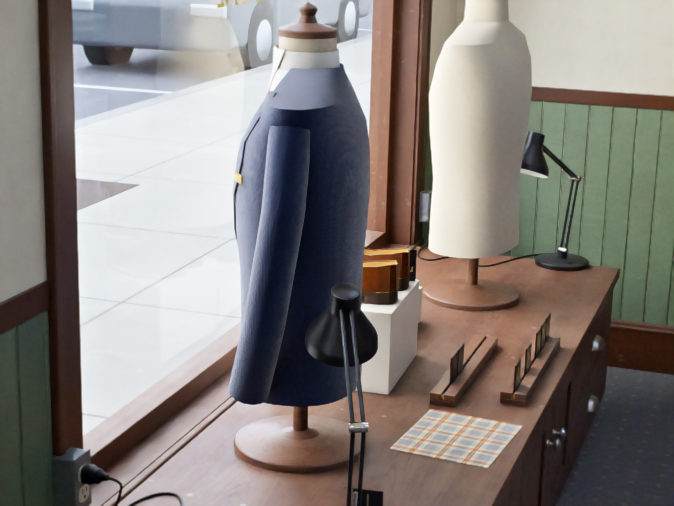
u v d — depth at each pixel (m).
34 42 2.166
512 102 3.693
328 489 2.655
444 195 3.747
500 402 3.129
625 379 4.760
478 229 3.738
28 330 2.236
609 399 4.567
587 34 4.648
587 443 4.194
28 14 2.141
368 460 2.795
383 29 4.312
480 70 3.593
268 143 2.473
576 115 4.723
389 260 3.199
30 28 2.150
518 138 3.778
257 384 2.571
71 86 2.266
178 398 3.027
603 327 4.160
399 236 4.515
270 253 2.465
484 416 3.046
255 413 3.031
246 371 2.559
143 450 2.817
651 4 4.555
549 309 3.848
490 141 3.673
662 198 4.694
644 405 4.520
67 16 2.229
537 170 4.022
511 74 3.679
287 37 2.594
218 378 3.241
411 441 2.892
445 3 4.618
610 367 4.878
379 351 3.140
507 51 3.683
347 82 2.659
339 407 3.078
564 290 4.037
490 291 3.913
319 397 2.647
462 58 3.577
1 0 2.064
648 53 4.597
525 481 3.041
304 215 2.483
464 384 3.172
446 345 3.519
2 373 2.174
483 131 3.651
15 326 2.204
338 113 2.527
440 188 3.758
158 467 2.746
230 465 2.754
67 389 2.365
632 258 4.778
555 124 4.754
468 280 3.928
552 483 3.517
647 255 4.758
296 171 2.448
